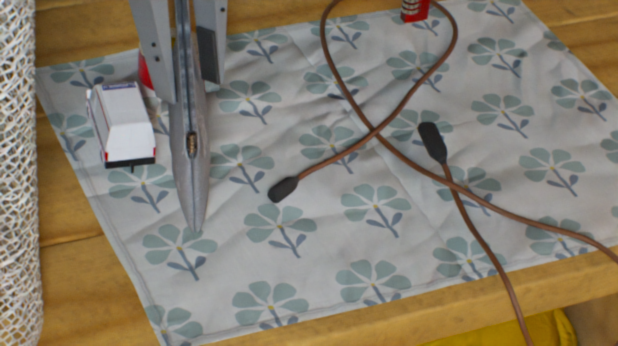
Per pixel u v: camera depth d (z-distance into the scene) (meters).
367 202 1.020
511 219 1.020
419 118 1.099
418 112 1.104
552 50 1.185
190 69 0.848
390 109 1.104
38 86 1.088
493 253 0.979
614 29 1.219
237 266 0.960
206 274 0.952
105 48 1.133
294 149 1.058
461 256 0.987
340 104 1.103
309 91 1.112
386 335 0.943
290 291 0.947
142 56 1.088
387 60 1.152
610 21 1.228
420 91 1.125
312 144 1.064
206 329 0.915
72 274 0.942
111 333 0.906
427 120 1.098
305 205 1.012
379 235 0.996
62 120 1.060
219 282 0.947
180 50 0.858
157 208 0.996
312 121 1.084
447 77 1.142
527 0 1.240
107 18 1.165
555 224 1.020
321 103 1.101
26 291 0.903
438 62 1.149
